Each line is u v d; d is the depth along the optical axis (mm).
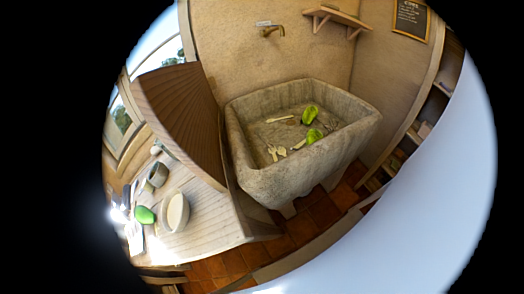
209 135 233
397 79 509
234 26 244
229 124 359
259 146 505
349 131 316
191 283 349
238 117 551
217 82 404
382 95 693
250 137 544
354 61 717
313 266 165
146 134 239
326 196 1052
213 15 136
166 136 78
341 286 63
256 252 746
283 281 149
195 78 198
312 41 476
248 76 483
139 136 199
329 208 982
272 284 149
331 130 550
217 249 142
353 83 870
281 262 553
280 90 579
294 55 509
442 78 200
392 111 684
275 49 434
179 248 116
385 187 461
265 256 730
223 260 652
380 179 891
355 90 896
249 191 232
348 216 725
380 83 649
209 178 165
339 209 975
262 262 695
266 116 647
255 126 595
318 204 1010
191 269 475
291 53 493
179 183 219
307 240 825
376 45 467
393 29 262
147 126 228
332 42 522
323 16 318
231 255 698
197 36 174
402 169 312
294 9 270
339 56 638
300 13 300
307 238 831
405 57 353
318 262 174
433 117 390
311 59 584
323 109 677
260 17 255
